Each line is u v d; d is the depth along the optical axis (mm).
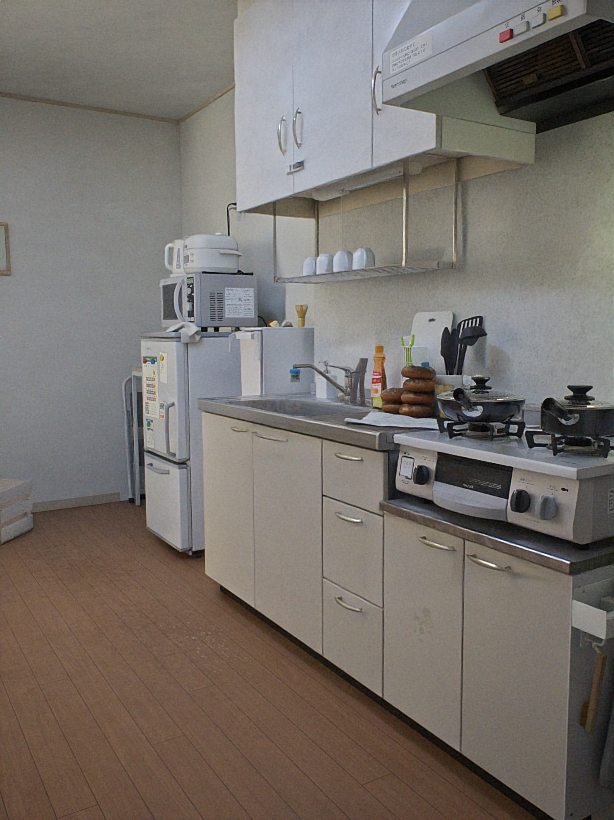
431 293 2477
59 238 4264
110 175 4387
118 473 4573
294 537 2303
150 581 3109
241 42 2760
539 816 1580
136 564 3338
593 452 1521
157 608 2805
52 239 4244
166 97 4131
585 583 1396
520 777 1533
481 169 2230
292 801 1648
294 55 2441
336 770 1764
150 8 2995
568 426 1516
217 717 2009
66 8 2991
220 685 2191
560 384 2039
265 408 2893
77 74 3756
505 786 1663
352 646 2054
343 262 2579
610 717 1429
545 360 2079
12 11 3016
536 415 2096
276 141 2579
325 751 1844
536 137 2059
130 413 4580
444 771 1757
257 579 2547
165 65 3636
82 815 1604
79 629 2610
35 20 3104
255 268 3824
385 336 2710
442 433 1860
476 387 1787
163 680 2224
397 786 1700
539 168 2056
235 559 2695
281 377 3122
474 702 1639
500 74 1894
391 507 1835
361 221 2796
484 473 1601
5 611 2783
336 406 2705
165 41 3336
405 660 1848
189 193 4517
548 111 1943
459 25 1532
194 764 1791
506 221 2172
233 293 3399
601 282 1907
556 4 1321
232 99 3935
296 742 1885
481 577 1596
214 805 1636
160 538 3757
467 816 1594
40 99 4132
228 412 2634
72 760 1811
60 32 3230
